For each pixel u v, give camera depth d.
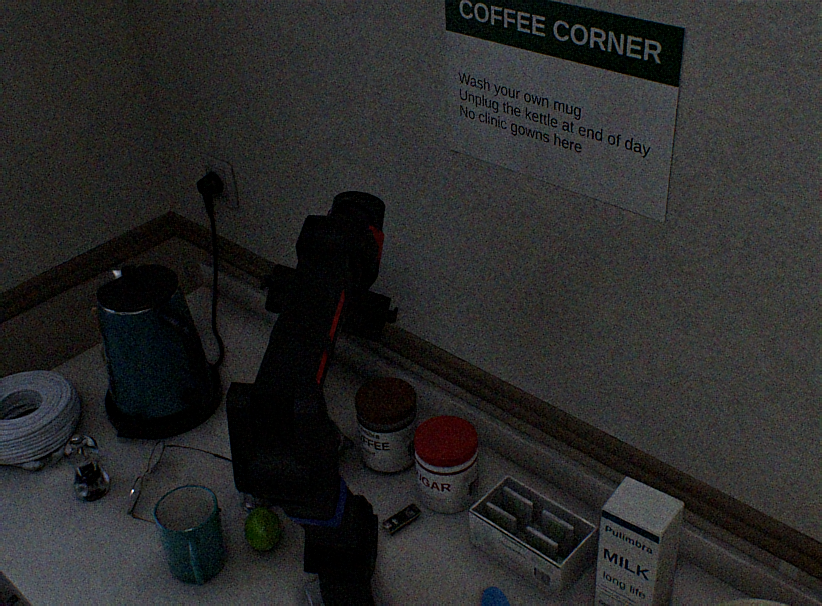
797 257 0.931
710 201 0.972
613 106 1.001
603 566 1.104
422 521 1.284
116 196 1.702
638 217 1.044
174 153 1.698
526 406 1.308
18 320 1.641
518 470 1.351
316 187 1.441
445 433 1.277
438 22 1.124
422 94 1.195
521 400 1.310
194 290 1.880
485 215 1.211
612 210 1.065
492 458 1.374
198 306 1.744
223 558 1.236
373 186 1.344
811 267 0.925
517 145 1.119
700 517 1.178
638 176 1.018
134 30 1.611
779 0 0.835
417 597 1.183
